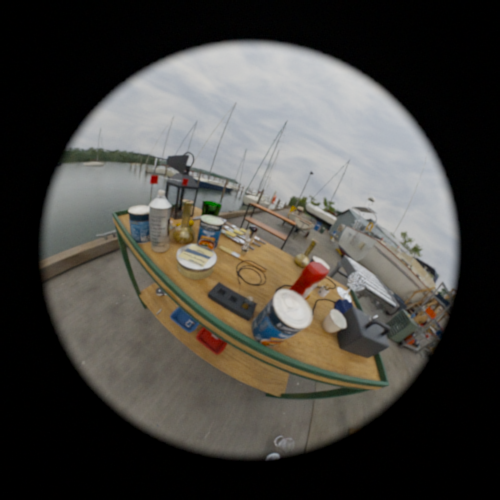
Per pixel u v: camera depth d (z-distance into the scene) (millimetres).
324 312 359
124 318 585
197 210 783
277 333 178
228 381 557
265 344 207
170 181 480
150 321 693
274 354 181
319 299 408
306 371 168
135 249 278
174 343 652
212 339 641
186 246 336
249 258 498
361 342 196
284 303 201
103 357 285
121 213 382
